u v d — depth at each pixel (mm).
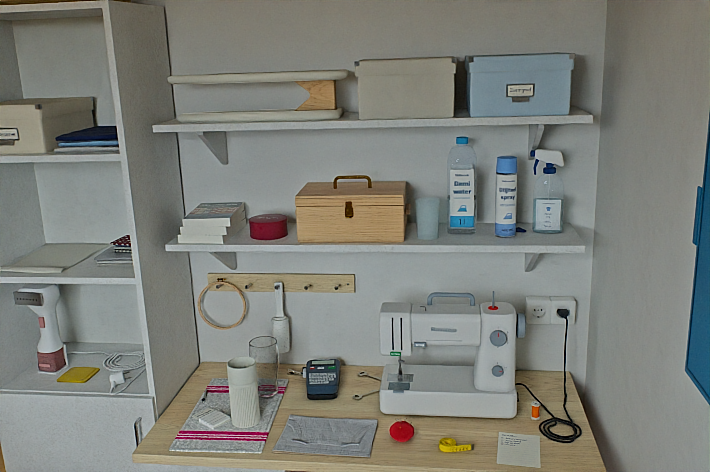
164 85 2074
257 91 2114
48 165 2243
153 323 1997
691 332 1214
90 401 2023
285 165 2163
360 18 2017
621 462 1759
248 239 2038
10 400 2060
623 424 1740
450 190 1968
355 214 1939
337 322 2279
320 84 1913
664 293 1414
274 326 2234
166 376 2091
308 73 1880
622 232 1751
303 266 2243
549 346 2202
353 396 2093
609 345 1889
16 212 2158
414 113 1837
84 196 2254
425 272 2193
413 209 2145
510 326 1897
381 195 1917
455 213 1979
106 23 1744
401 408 1969
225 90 2127
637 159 1614
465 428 1906
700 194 1172
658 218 1454
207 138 1992
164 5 2084
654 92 1482
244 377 1904
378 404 2051
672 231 1364
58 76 2159
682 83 1307
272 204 2202
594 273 2081
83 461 2082
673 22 1359
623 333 1740
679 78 1323
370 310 2252
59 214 2283
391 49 2029
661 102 1434
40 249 2225
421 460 1768
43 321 2132
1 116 1891
